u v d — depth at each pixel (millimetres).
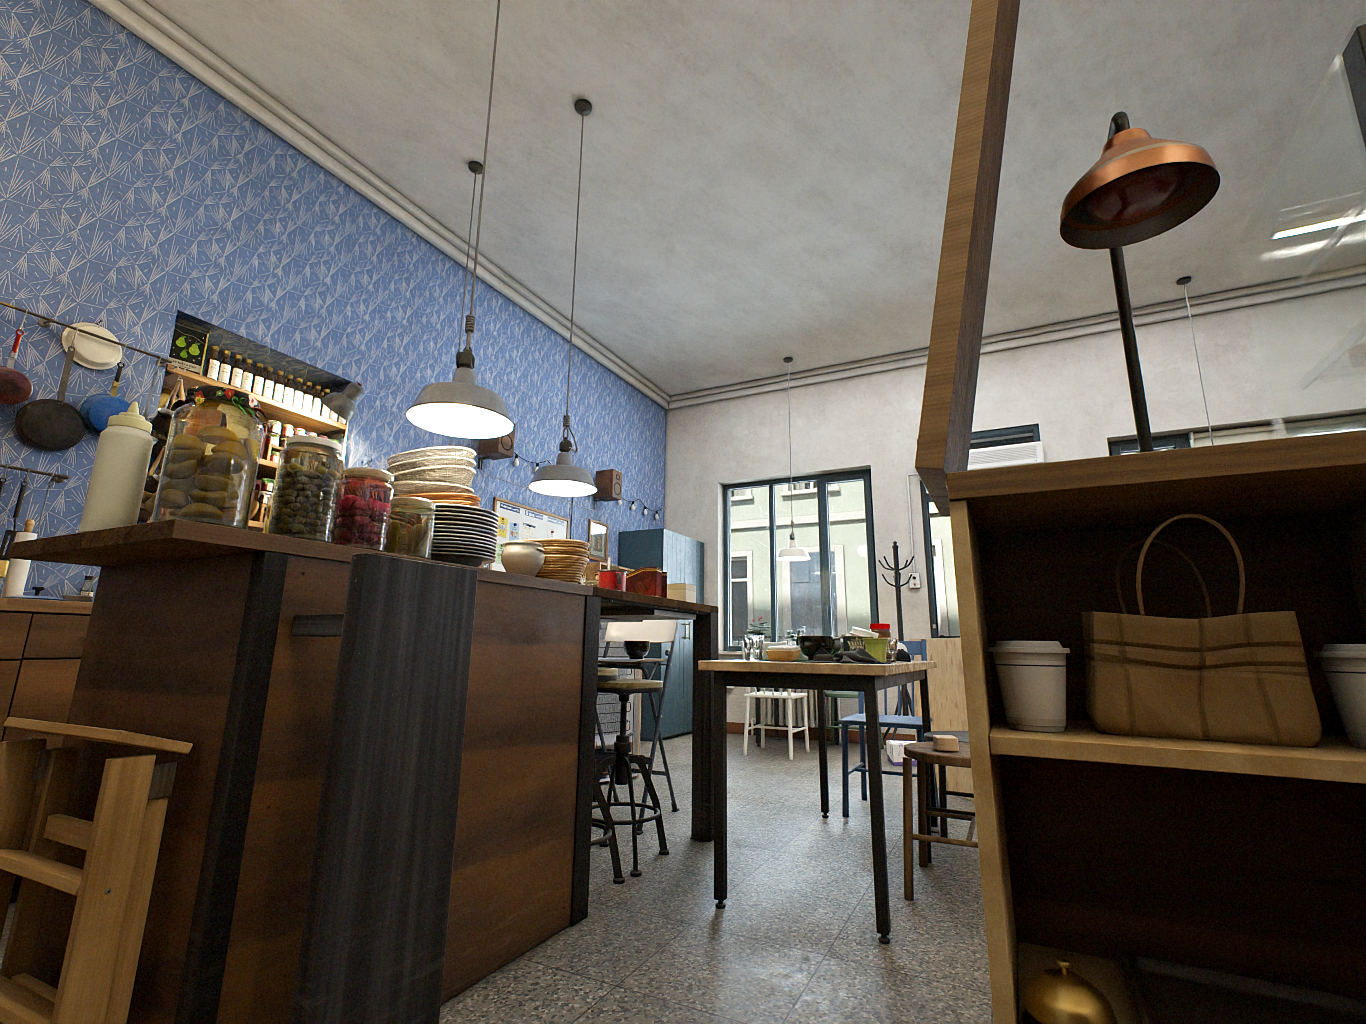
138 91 2929
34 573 2470
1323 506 733
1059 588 899
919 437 754
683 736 5976
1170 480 636
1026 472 695
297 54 3147
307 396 3511
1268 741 639
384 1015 1117
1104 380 5401
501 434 2077
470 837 1559
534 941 1724
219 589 1232
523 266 4841
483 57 3142
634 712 4085
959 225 784
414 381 4166
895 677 2294
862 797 3499
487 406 1860
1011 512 785
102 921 1019
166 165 3000
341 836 1074
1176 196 840
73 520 2585
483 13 2927
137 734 1075
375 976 1108
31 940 1216
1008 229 4355
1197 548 838
